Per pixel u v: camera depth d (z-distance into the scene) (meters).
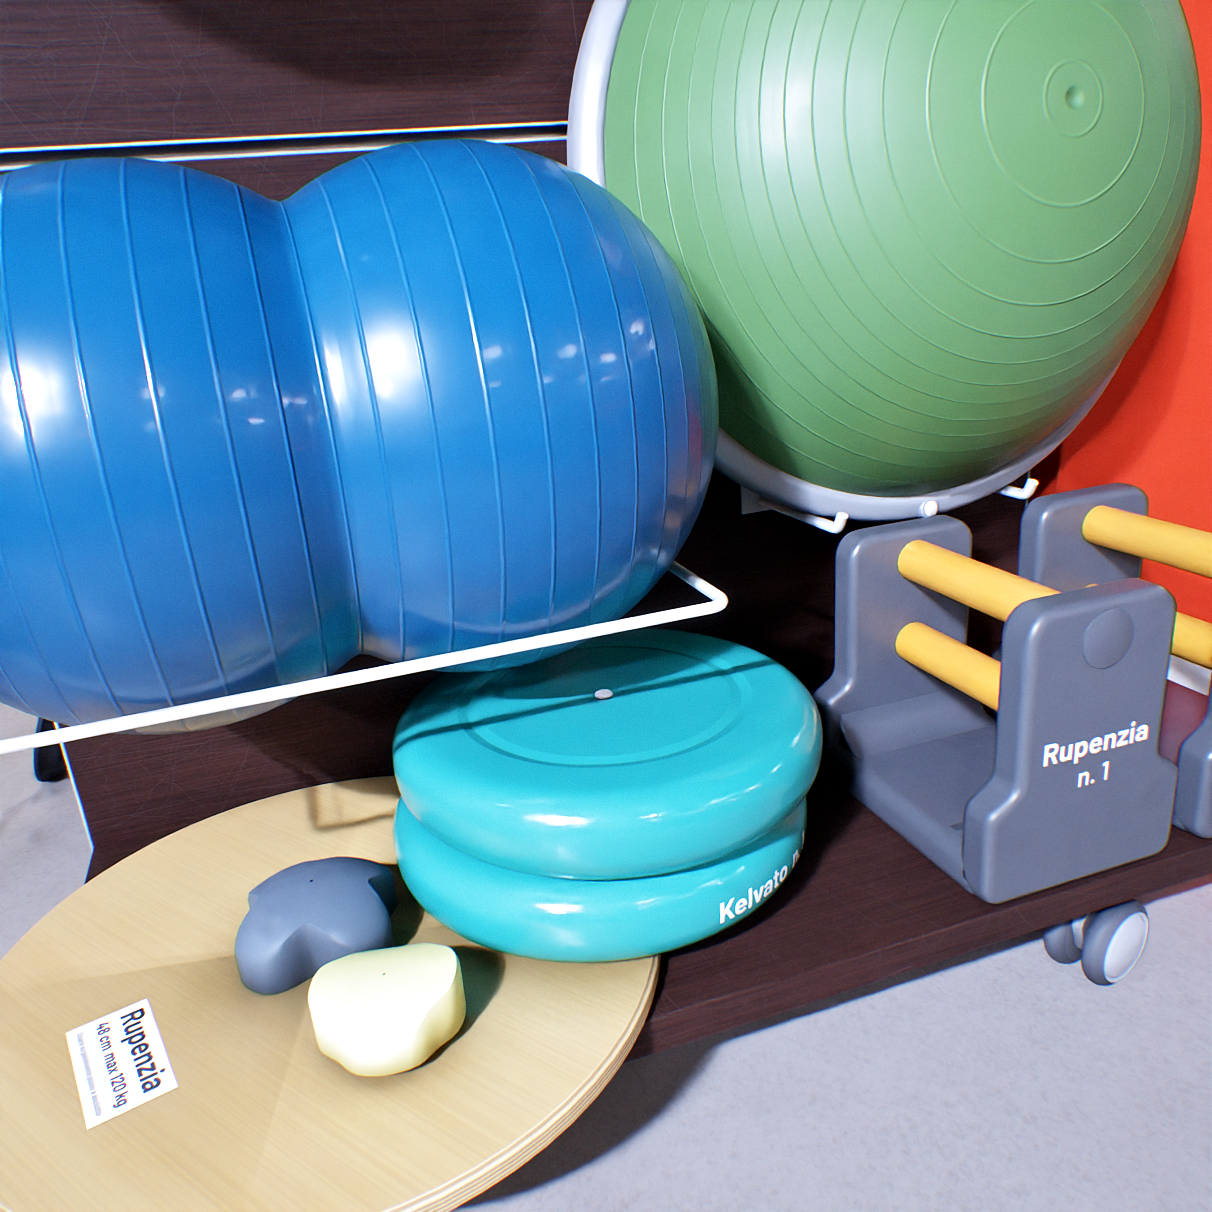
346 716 0.930
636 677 0.770
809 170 0.683
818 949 0.682
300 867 0.715
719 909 0.646
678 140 0.720
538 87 0.818
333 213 0.548
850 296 0.712
